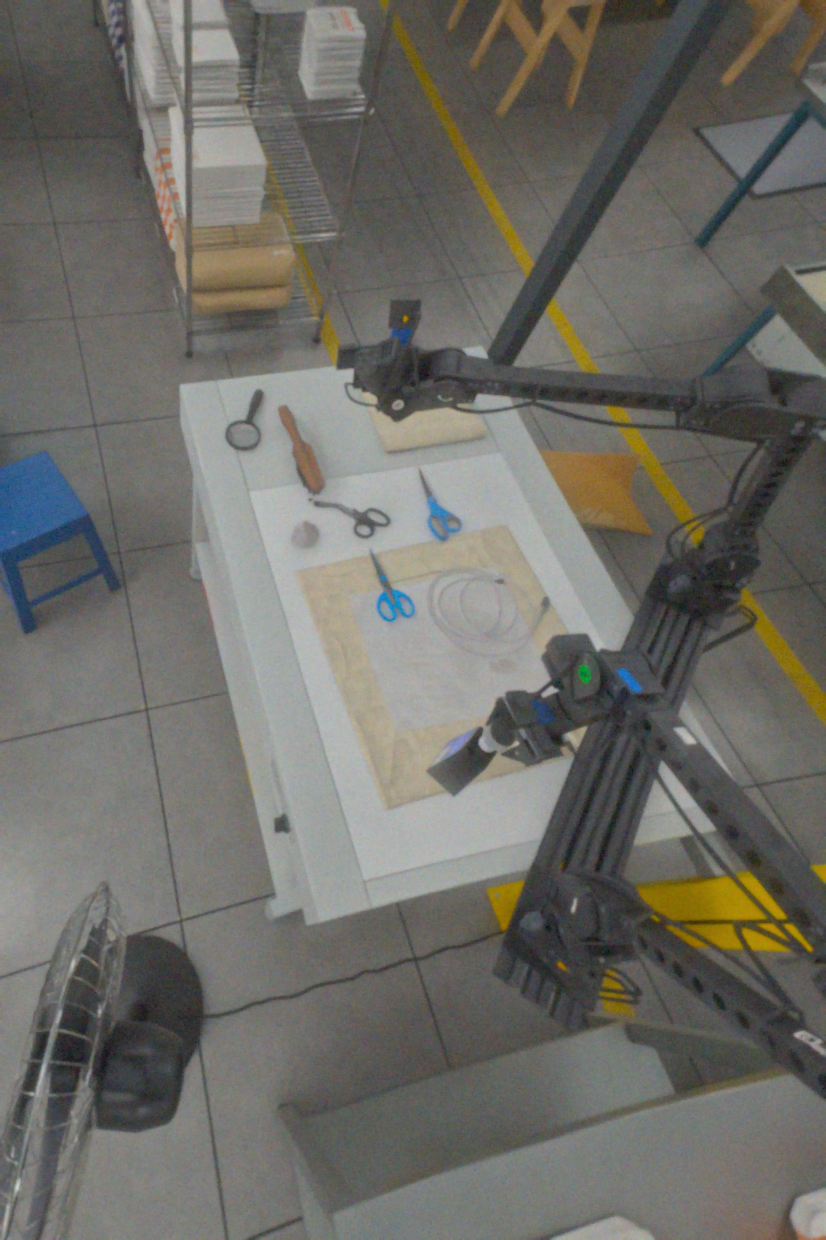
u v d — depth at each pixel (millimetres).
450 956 1945
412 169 3682
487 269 3364
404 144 3775
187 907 1937
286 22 4202
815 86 2997
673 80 1306
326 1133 1574
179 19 2180
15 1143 911
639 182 3748
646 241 3532
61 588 2193
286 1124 1580
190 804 2062
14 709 2154
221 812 2059
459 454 1634
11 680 2196
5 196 3295
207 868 1986
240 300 2843
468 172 3702
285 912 1666
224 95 2180
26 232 3199
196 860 1993
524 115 3965
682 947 882
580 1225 1010
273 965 1893
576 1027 1081
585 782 1253
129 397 2803
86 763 2094
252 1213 1683
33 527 1952
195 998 1831
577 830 1235
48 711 2159
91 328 2963
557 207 3617
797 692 2426
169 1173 1698
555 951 1057
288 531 1489
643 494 2783
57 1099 939
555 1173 1030
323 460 1591
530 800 1259
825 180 3803
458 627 1410
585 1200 1022
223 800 2076
